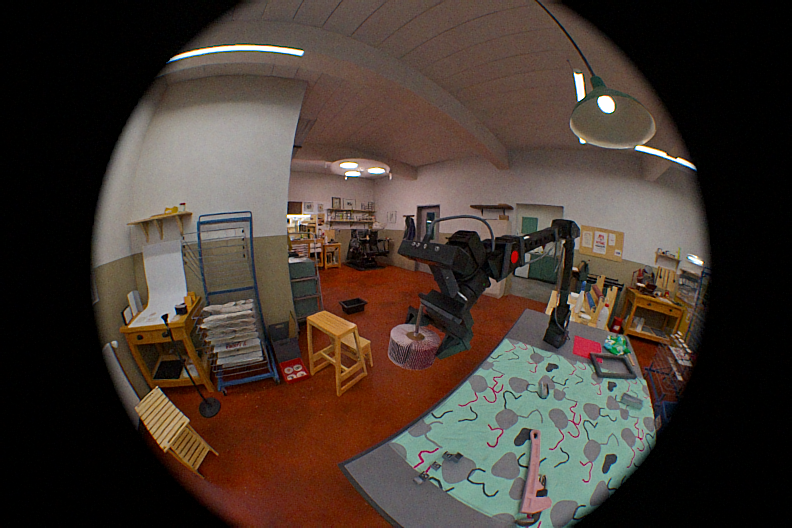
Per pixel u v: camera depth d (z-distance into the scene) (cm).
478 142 248.4
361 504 42.9
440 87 165.9
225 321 93.2
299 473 54.5
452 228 483.4
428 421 37.2
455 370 169.6
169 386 51.3
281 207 169.2
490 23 48.1
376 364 178.3
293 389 126.9
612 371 34.4
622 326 161.4
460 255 22.1
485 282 32.1
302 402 115.5
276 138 143.6
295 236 562.3
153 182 55.1
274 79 110.4
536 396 39.1
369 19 58.6
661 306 85.5
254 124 120.9
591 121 28.2
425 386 149.1
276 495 32.1
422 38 84.9
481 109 202.3
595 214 218.0
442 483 19.6
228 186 124.2
